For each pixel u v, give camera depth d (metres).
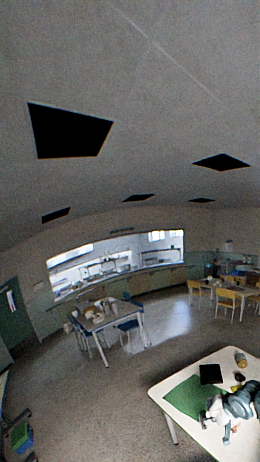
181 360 2.322
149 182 1.024
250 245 3.955
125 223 2.488
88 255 5.275
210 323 3.103
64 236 1.660
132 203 1.878
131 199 1.599
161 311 3.540
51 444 1.447
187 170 0.814
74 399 1.848
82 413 1.720
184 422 0.919
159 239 5.954
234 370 1.197
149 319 3.254
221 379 1.097
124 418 1.703
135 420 1.694
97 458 1.415
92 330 1.693
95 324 1.778
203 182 1.314
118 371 2.172
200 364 1.227
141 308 2.022
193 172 0.897
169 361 2.305
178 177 1.024
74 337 2.957
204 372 1.131
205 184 1.411
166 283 4.726
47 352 2.666
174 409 0.969
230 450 0.830
